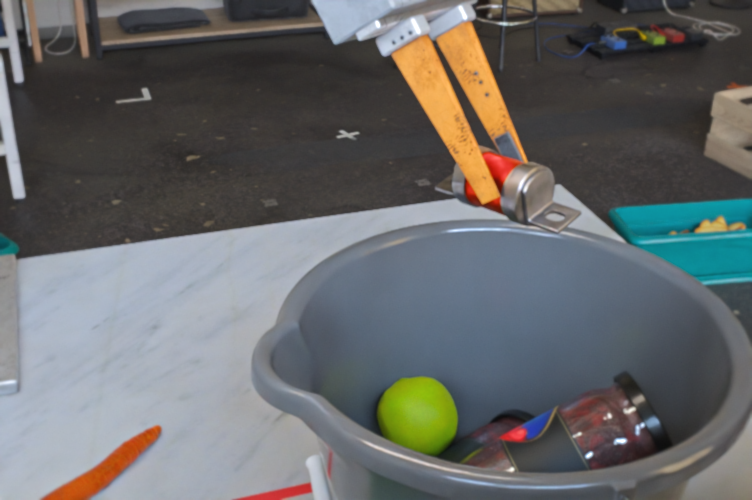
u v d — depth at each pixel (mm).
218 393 1047
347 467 669
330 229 1377
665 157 3718
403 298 863
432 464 588
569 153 3742
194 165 3620
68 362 1093
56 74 4512
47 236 3128
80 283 1243
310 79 4464
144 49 4846
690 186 3492
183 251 1319
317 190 3439
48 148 3753
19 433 985
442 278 872
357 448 609
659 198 3404
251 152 3722
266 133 3895
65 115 4057
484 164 605
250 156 3689
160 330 1151
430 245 858
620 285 833
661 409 804
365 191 3435
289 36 5047
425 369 896
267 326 1161
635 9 5458
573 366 880
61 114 4067
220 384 1061
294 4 4967
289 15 4990
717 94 3611
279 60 4702
